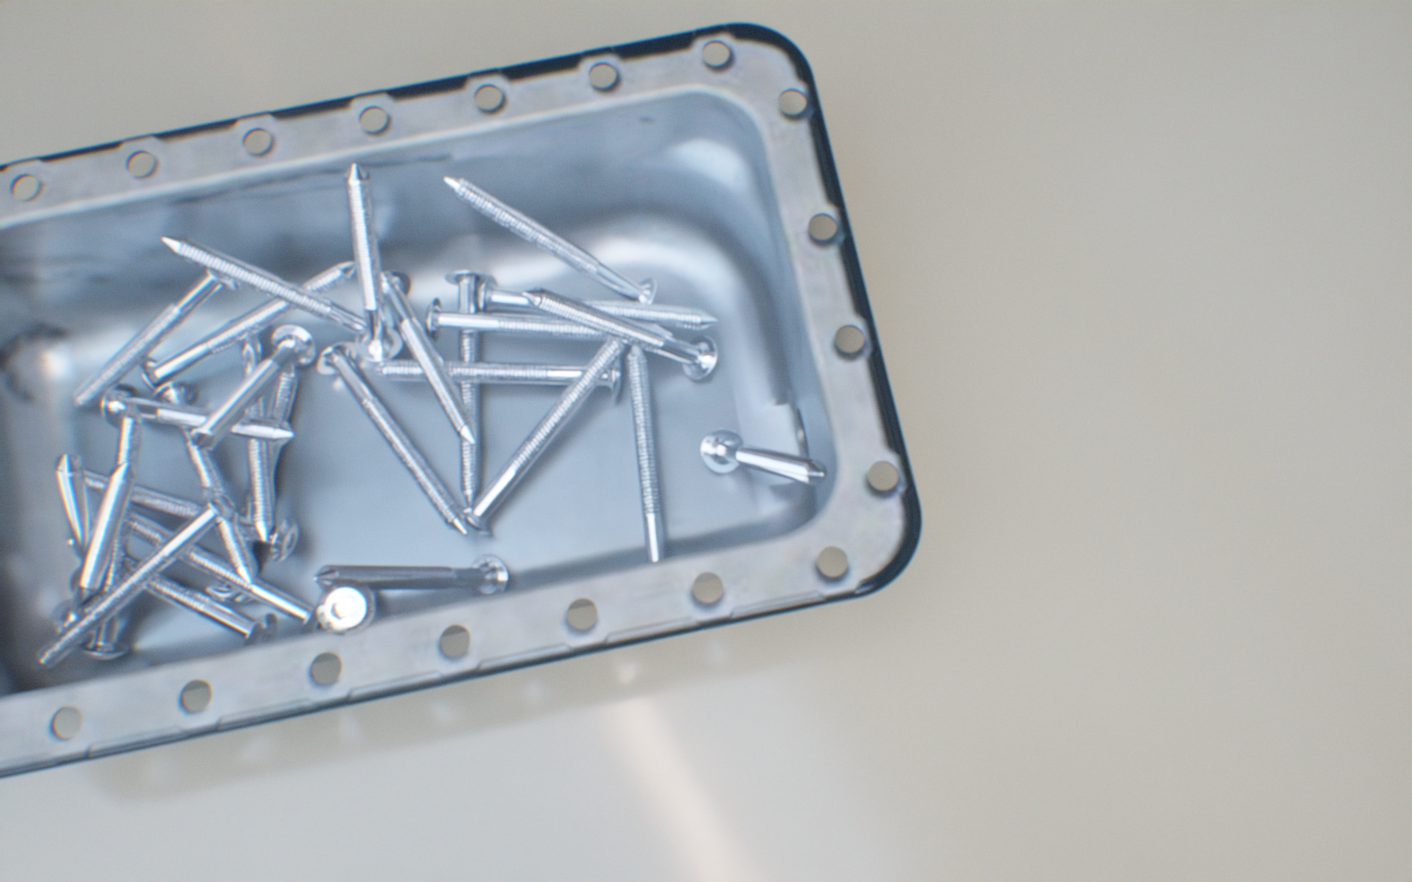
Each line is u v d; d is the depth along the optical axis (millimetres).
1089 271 519
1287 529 492
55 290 489
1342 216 522
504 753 478
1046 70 541
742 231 494
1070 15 547
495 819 472
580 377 488
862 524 413
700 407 507
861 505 415
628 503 498
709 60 546
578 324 460
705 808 471
